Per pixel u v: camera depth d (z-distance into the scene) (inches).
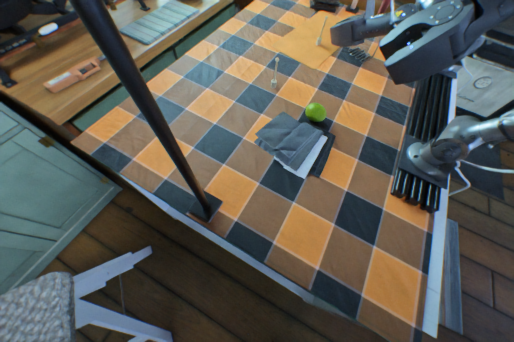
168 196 20.23
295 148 23.30
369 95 29.76
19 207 34.89
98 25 5.33
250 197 20.84
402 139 26.18
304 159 22.63
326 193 21.71
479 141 17.66
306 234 19.49
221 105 26.58
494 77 54.40
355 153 24.54
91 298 42.36
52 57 26.63
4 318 20.21
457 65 31.05
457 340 43.78
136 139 23.10
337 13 40.83
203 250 48.39
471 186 62.90
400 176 22.06
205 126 24.74
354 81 31.03
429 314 17.21
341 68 32.32
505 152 70.65
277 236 19.20
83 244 47.01
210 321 42.06
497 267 51.75
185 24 32.76
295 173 22.47
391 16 25.88
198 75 28.98
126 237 48.41
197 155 22.72
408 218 21.07
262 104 27.23
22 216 35.91
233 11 43.91
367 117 27.58
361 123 26.97
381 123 27.25
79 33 29.45
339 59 33.44
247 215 19.93
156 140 23.25
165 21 32.19
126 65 6.41
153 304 42.69
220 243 41.50
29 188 34.95
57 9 25.93
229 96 27.47
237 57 31.62
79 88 24.41
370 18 27.62
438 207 20.63
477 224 56.98
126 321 30.31
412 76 15.13
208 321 42.03
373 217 20.83
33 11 25.15
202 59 30.74
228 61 30.99
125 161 21.69
